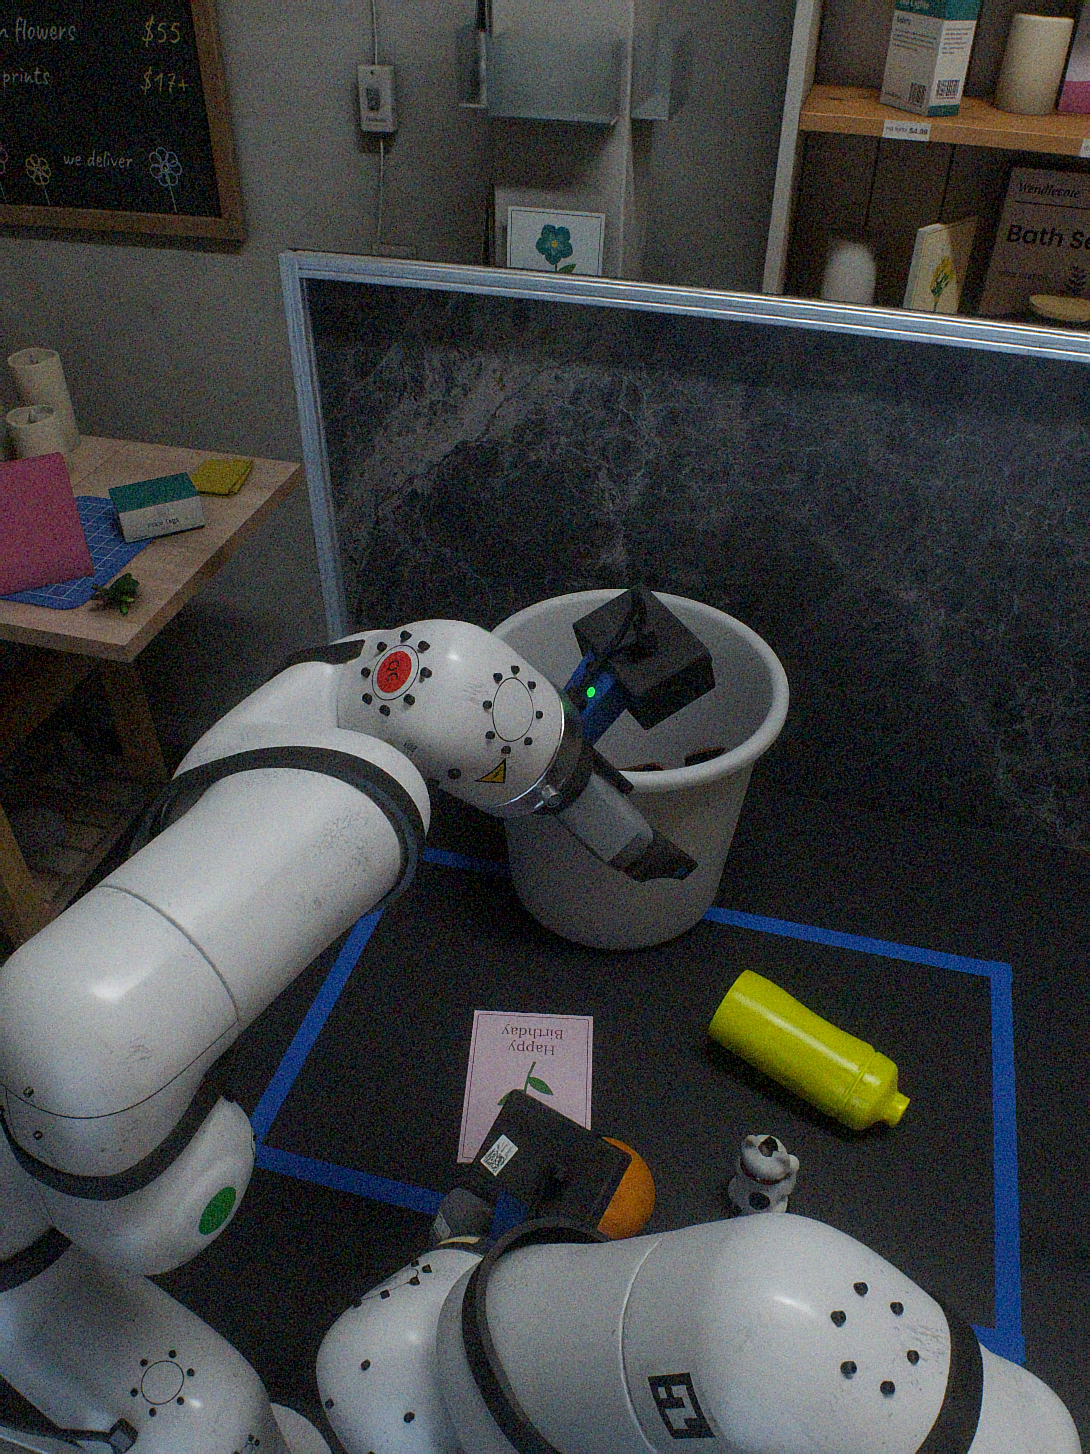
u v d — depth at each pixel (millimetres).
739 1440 311
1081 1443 783
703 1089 1015
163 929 386
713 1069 1032
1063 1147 969
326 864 432
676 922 1117
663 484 1114
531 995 1095
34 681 1825
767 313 967
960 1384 322
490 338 1066
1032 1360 830
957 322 927
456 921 1167
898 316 935
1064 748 1179
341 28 1474
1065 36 1177
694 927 1164
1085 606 1072
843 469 1053
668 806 976
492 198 1295
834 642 1175
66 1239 560
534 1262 416
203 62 1531
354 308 1083
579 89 1181
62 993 362
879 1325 321
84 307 1852
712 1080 1023
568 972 1117
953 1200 932
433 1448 452
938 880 1217
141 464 1691
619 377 1056
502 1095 1006
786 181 1246
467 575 1248
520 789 554
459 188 1570
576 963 1126
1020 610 1094
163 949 382
